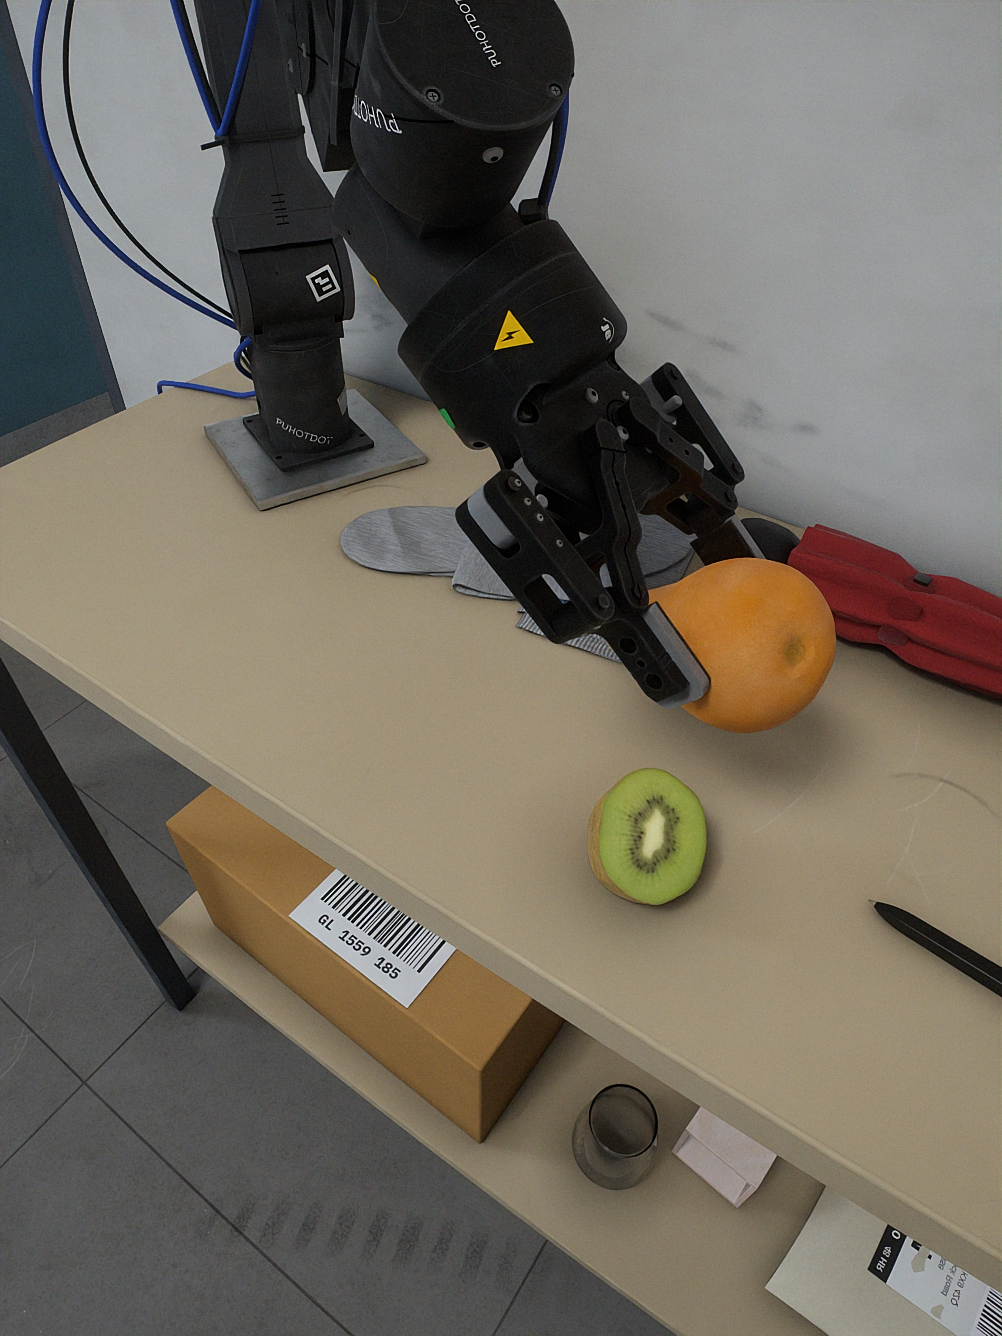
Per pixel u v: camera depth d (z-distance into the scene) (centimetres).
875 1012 32.5
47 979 113.3
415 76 20.5
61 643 47.7
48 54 73.7
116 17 66.6
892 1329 67.2
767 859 37.8
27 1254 89.1
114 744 145.5
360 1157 98.0
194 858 84.4
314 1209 93.7
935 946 34.0
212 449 64.8
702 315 53.8
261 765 41.3
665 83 46.7
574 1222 76.8
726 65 44.4
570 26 47.7
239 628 49.0
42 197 163.0
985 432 47.9
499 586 51.5
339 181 63.9
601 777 41.2
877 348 48.7
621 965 33.9
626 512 27.7
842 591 46.8
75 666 46.4
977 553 52.4
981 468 49.3
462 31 21.0
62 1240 90.3
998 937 34.9
